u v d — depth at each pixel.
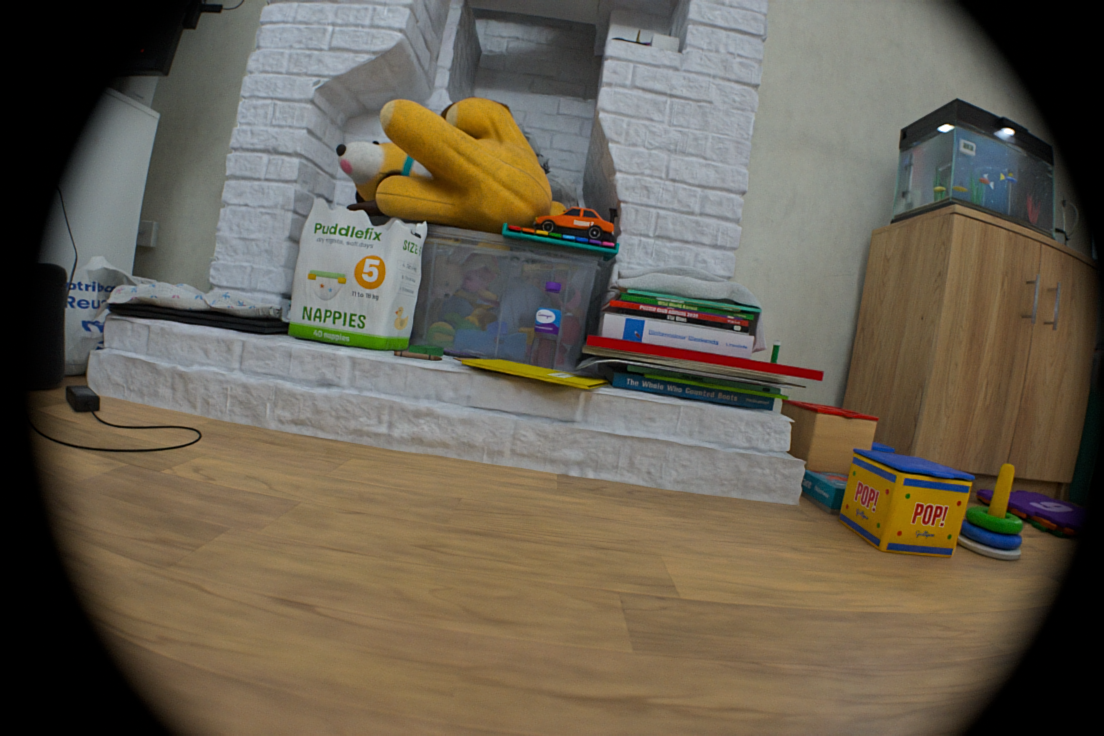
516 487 0.756
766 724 0.311
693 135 1.182
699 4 1.150
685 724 0.306
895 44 1.458
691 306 0.969
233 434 0.773
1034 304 1.079
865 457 0.807
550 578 0.489
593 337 0.895
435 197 1.069
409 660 0.332
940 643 0.430
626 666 0.364
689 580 0.528
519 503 0.689
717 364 0.888
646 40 1.454
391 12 1.137
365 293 0.922
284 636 0.327
